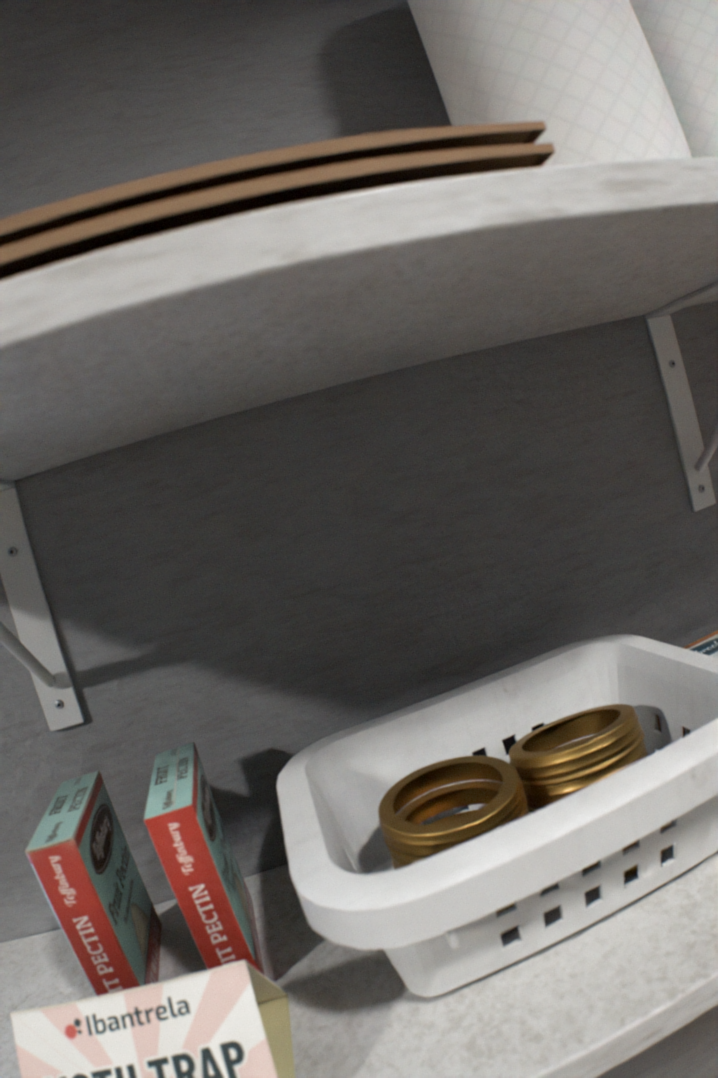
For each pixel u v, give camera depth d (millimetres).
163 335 190
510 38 261
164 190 188
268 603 389
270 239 166
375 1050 221
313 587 395
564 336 431
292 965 288
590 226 198
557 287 282
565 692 384
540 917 240
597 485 437
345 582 399
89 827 282
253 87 383
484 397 418
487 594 419
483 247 195
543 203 183
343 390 398
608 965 231
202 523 380
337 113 395
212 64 376
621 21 256
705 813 256
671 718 324
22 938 350
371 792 356
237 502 385
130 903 300
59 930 355
